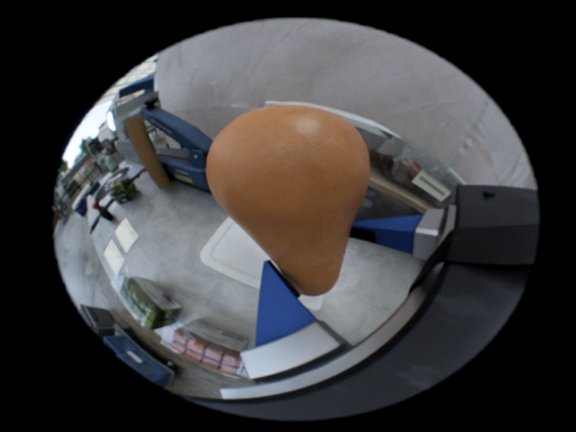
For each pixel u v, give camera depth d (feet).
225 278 0.551
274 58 0.383
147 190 0.749
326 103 0.877
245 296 0.519
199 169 0.652
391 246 0.183
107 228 0.433
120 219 0.531
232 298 0.500
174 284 0.457
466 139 0.415
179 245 0.588
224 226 0.666
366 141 1.089
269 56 0.352
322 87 0.715
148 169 0.572
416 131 0.722
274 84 0.734
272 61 0.425
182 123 0.465
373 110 0.751
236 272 0.542
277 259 0.172
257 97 0.915
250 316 0.462
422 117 0.555
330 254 0.166
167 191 0.782
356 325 0.479
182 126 0.466
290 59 0.396
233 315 0.448
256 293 0.538
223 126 1.394
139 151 0.410
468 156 0.540
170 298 0.395
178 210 0.711
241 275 0.539
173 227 0.638
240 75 0.606
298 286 0.208
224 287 0.524
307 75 0.595
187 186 0.842
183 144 0.547
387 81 0.396
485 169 0.447
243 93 0.864
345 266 0.686
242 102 0.992
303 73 0.574
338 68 0.448
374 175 0.616
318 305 0.507
